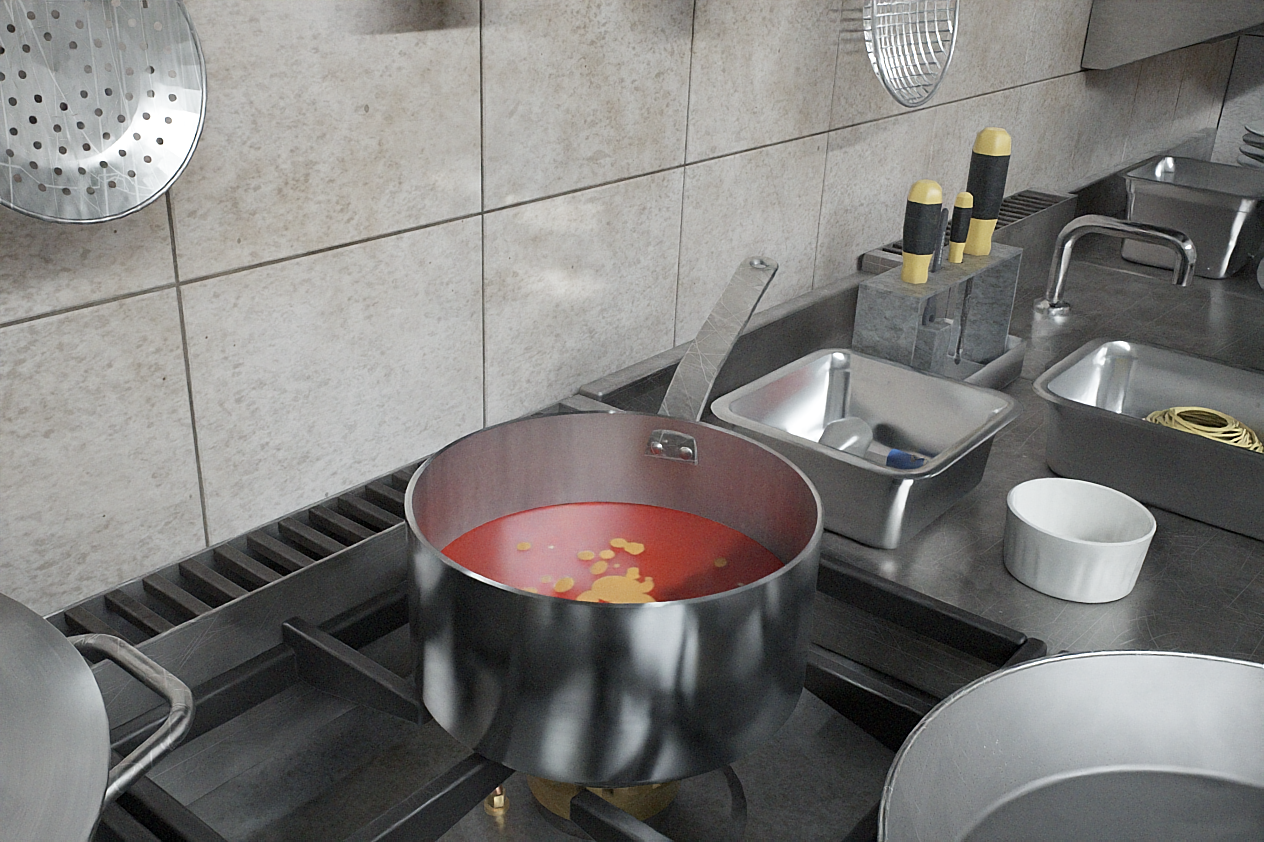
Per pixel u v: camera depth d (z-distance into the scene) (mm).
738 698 497
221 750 606
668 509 643
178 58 484
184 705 352
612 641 466
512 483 624
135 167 477
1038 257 1334
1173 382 941
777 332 997
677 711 485
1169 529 811
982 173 964
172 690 358
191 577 611
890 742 578
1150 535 713
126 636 605
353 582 644
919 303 883
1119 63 1405
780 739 664
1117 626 700
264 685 596
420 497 557
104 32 466
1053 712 514
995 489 854
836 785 632
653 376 873
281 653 602
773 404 850
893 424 893
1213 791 511
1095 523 774
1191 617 712
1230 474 791
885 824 418
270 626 607
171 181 483
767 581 481
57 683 310
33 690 307
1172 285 1309
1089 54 1423
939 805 470
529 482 629
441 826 505
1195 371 931
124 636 604
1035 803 500
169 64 483
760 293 725
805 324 1031
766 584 482
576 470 637
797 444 755
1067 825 489
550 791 572
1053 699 514
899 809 438
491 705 494
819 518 530
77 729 295
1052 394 848
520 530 617
